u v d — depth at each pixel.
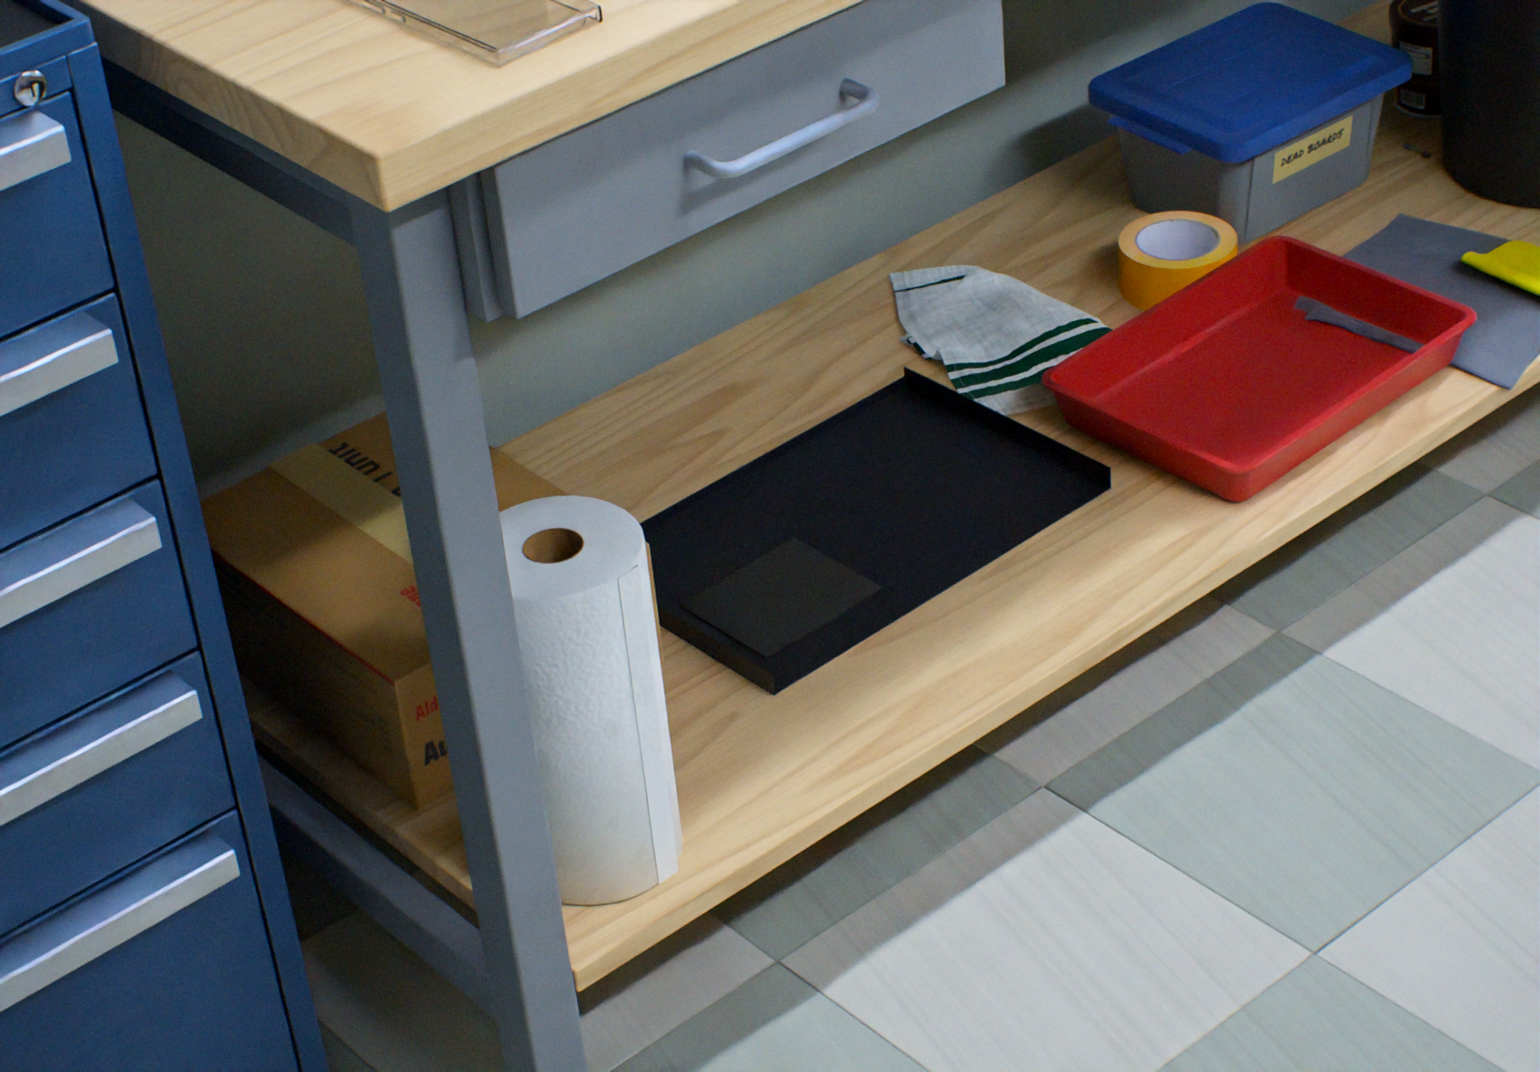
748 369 2.806
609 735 2.116
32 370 1.820
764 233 2.918
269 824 2.145
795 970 2.419
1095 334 2.774
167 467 1.960
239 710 2.084
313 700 2.370
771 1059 2.338
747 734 2.353
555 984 2.135
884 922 2.458
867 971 2.412
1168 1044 2.317
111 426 1.918
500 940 2.103
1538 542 2.825
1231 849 2.499
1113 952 2.407
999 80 2.014
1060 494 2.593
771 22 1.839
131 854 2.069
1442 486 2.913
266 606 2.362
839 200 2.970
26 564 1.893
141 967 2.116
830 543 2.558
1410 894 2.437
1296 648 2.718
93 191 1.846
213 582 2.024
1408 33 3.065
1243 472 2.518
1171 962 2.392
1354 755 2.587
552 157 1.777
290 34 1.821
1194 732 2.630
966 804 2.574
